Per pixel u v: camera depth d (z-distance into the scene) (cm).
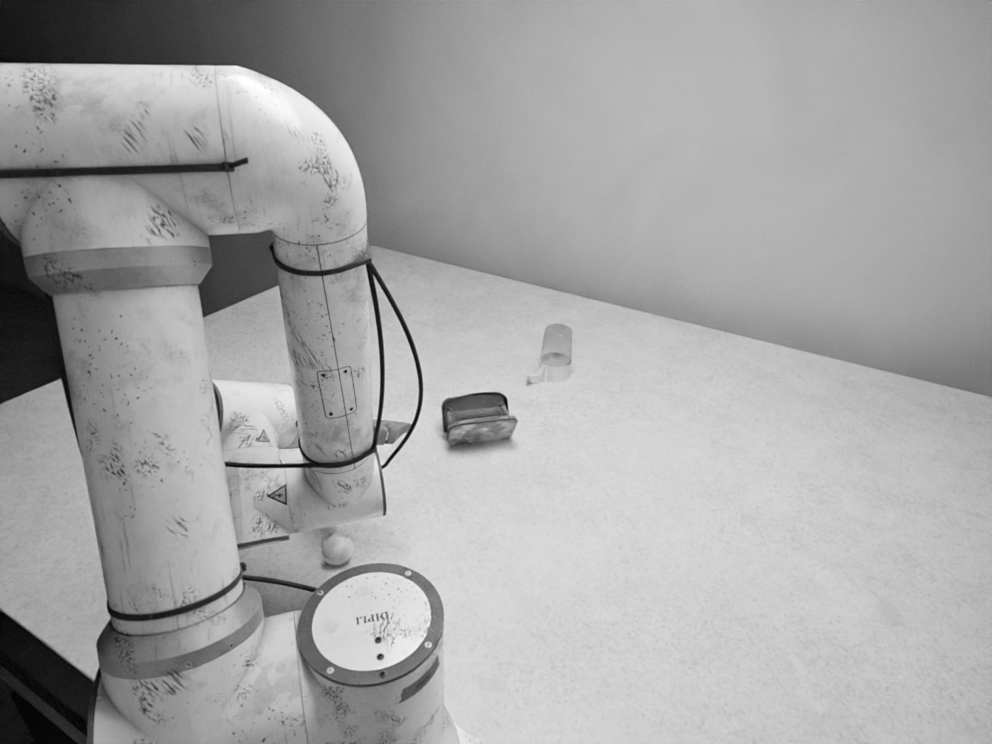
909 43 122.0
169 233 42.4
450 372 131.4
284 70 194.3
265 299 158.9
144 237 41.2
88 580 81.9
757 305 156.3
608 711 69.4
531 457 107.8
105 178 39.8
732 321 160.9
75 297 41.5
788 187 142.2
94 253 40.0
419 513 95.0
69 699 68.5
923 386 134.1
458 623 78.5
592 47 149.5
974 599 85.0
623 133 154.3
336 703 48.0
